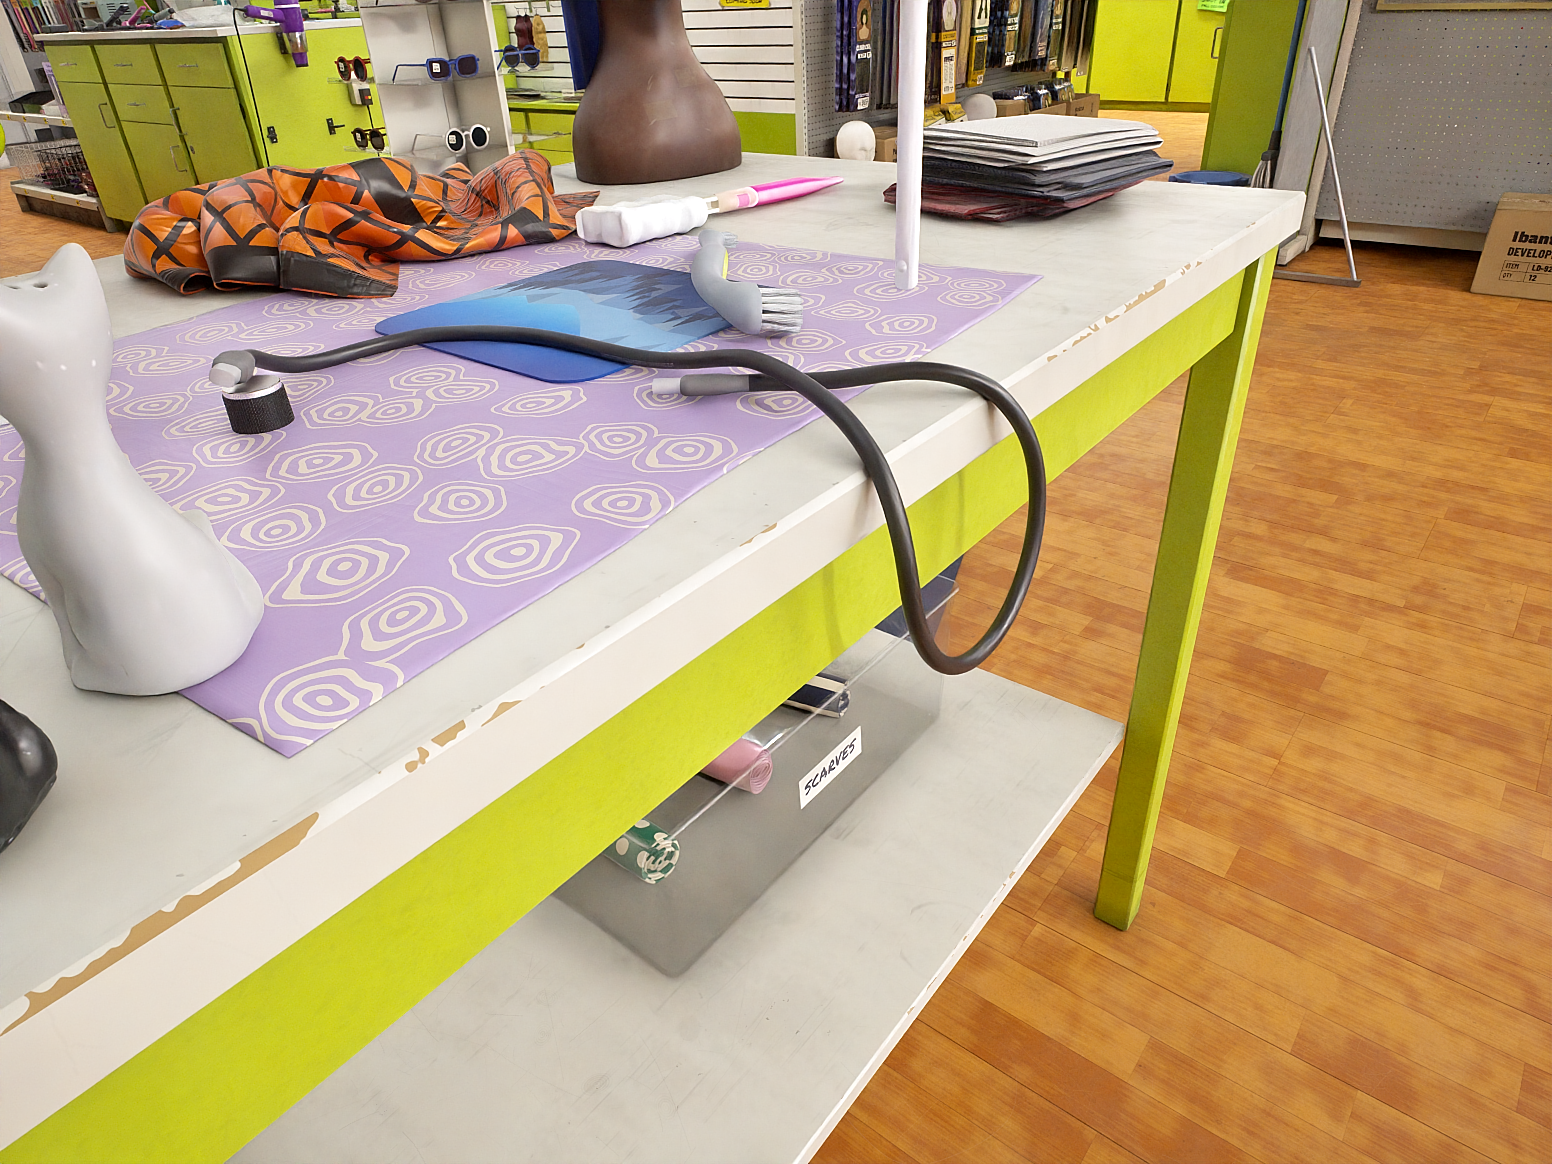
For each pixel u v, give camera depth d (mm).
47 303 227
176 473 394
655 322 535
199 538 265
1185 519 880
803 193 826
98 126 4659
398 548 331
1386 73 3317
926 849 882
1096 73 7411
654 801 359
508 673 268
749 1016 748
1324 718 1445
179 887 208
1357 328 2918
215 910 210
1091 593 1760
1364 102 3387
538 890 323
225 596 268
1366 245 3726
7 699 269
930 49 4422
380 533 341
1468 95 3209
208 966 213
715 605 317
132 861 215
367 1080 718
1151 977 1091
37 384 228
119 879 211
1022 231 687
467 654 277
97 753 247
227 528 350
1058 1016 1055
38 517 245
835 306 551
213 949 212
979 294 556
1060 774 955
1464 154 3279
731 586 321
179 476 391
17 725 226
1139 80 7248
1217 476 847
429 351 515
